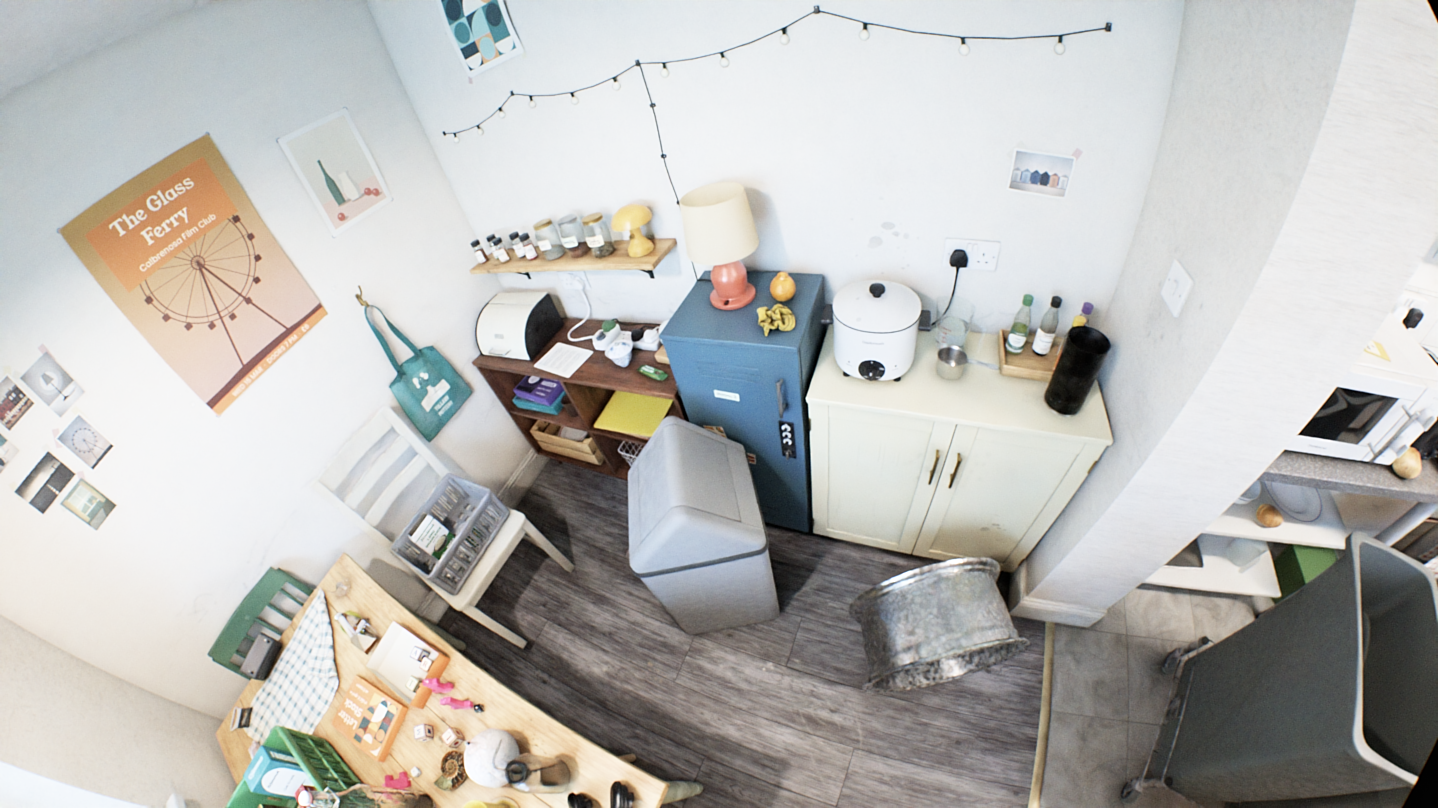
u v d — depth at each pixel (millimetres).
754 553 1105
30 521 501
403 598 1642
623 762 708
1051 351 1001
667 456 1125
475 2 1034
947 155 884
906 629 1007
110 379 706
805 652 1398
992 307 1084
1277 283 351
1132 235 764
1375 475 372
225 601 995
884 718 1163
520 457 2229
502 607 1795
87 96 514
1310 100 220
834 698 1257
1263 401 451
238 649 1013
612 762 710
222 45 785
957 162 883
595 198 1420
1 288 428
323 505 1329
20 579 456
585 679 1496
